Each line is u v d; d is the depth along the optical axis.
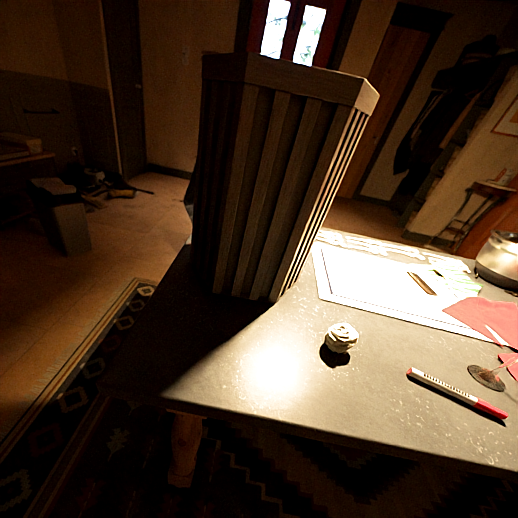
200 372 0.338
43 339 1.286
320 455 1.064
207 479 0.928
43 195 1.605
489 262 0.734
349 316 0.499
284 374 0.359
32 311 1.418
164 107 3.631
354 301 0.539
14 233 2.019
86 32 2.519
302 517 0.887
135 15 2.964
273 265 0.442
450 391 0.372
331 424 0.311
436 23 3.566
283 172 0.341
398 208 4.814
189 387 0.317
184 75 3.369
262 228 0.397
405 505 0.972
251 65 0.264
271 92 0.286
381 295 0.580
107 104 2.893
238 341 0.394
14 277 1.613
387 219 4.441
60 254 1.900
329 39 3.081
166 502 0.855
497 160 2.948
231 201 0.362
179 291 0.469
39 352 1.224
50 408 1.027
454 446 0.316
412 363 0.423
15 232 2.033
